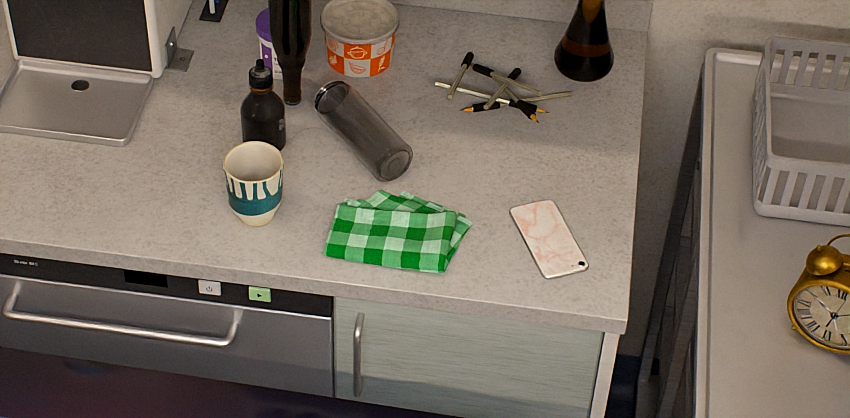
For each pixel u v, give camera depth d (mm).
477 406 2216
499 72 2344
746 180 2148
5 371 2023
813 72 2318
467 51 2377
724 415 1858
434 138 2235
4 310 2164
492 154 2215
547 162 2206
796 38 2198
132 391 2005
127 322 2195
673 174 2646
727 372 1905
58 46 2283
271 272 2042
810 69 2321
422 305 2040
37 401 1990
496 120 2267
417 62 2355
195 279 2107
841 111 2252
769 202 2076
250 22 2413
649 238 2764
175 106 2269
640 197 2696
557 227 2105
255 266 2049
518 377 2156
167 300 2148
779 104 2260
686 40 2442
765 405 1871
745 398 1878
